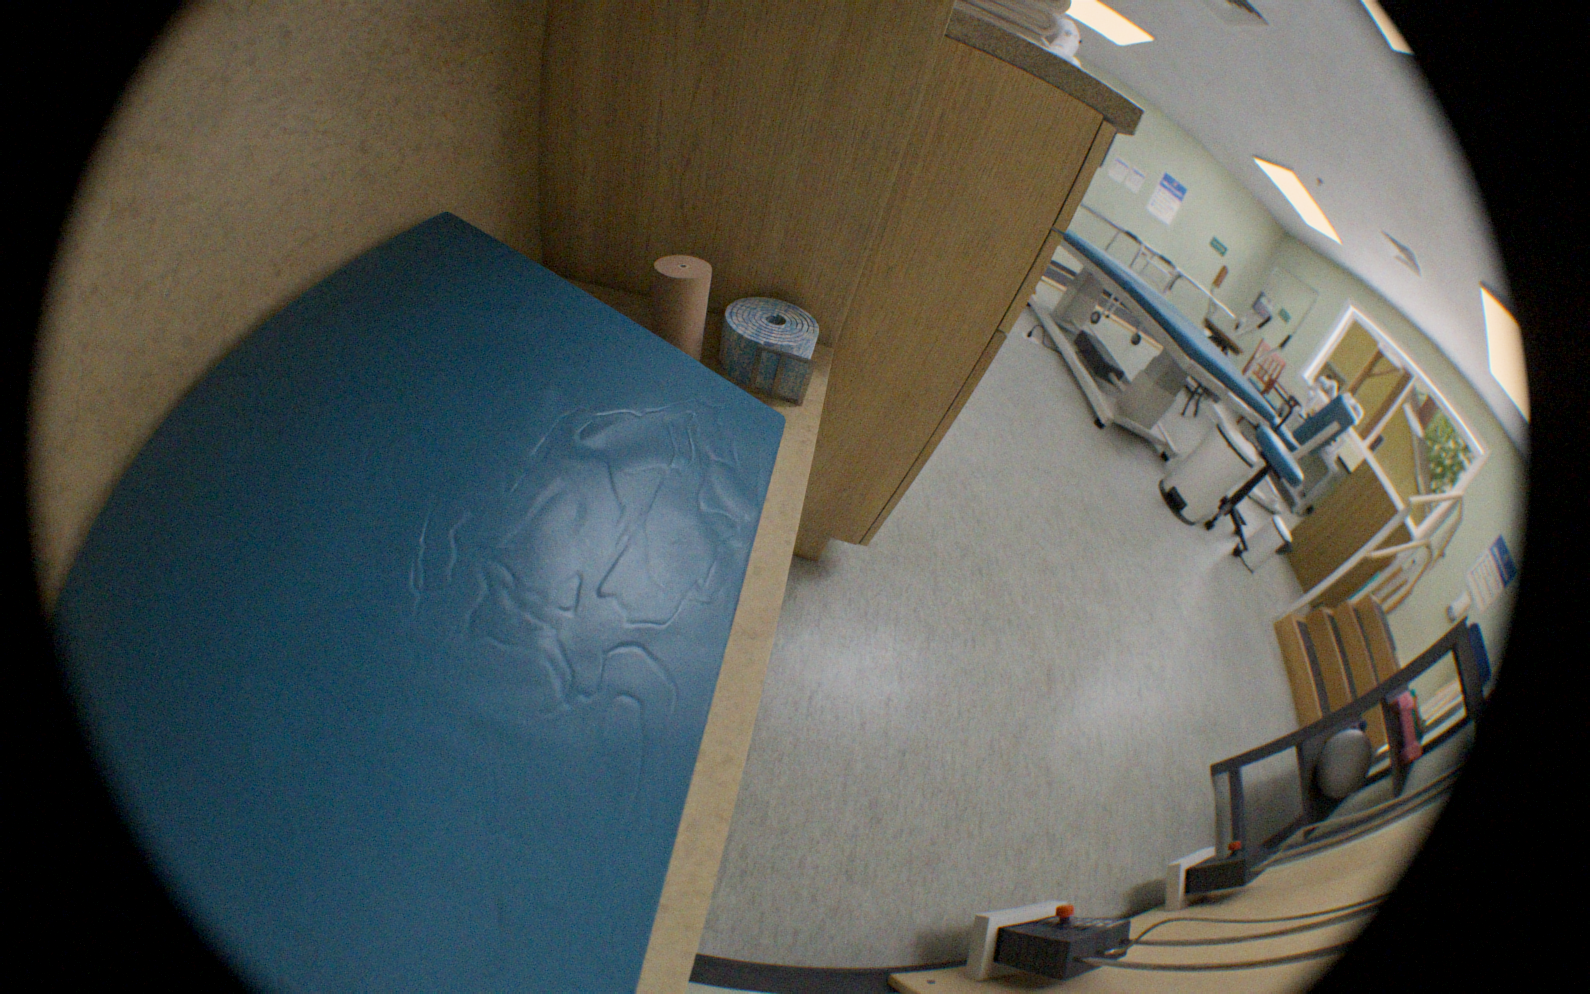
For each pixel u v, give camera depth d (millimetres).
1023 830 541
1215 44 837
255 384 116
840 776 597
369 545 136
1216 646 914
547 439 221
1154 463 1598
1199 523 1376
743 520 272
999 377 1673
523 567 179
